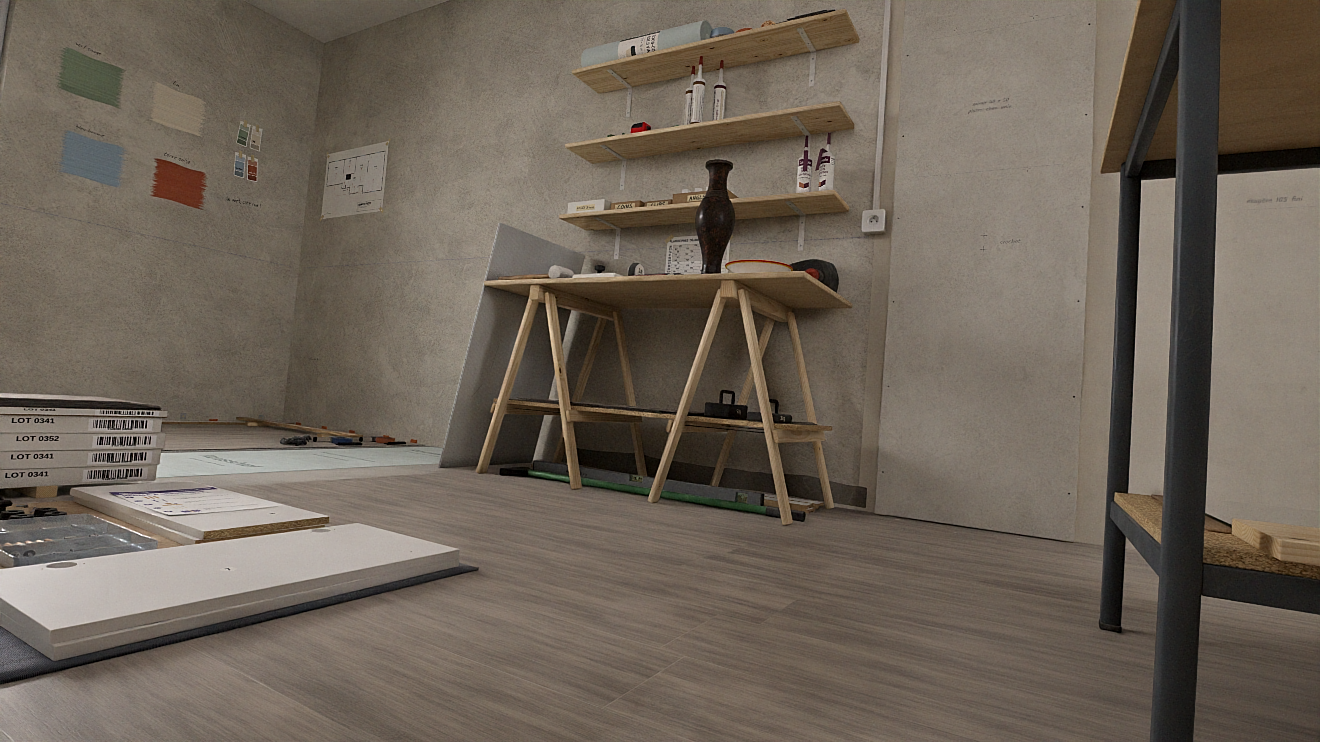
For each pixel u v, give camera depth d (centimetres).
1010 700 81.8
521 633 92.1
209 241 378.4
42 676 67.6
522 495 212.9
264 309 407.5
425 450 326.7
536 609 102.8
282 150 412.4
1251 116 97.8
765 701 76.6
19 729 57.6
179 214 364.4
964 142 226.8
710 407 218.1
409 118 382.2
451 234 356.6
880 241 243.1
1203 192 63.6
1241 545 64.4
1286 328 184.3
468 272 347.8
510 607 102.7
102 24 329.3
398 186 382.0
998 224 219.5
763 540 170.9
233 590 88.7
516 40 344.2
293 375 418.7
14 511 127.3
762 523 196.2
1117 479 115.0
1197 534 61.7
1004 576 150.3
